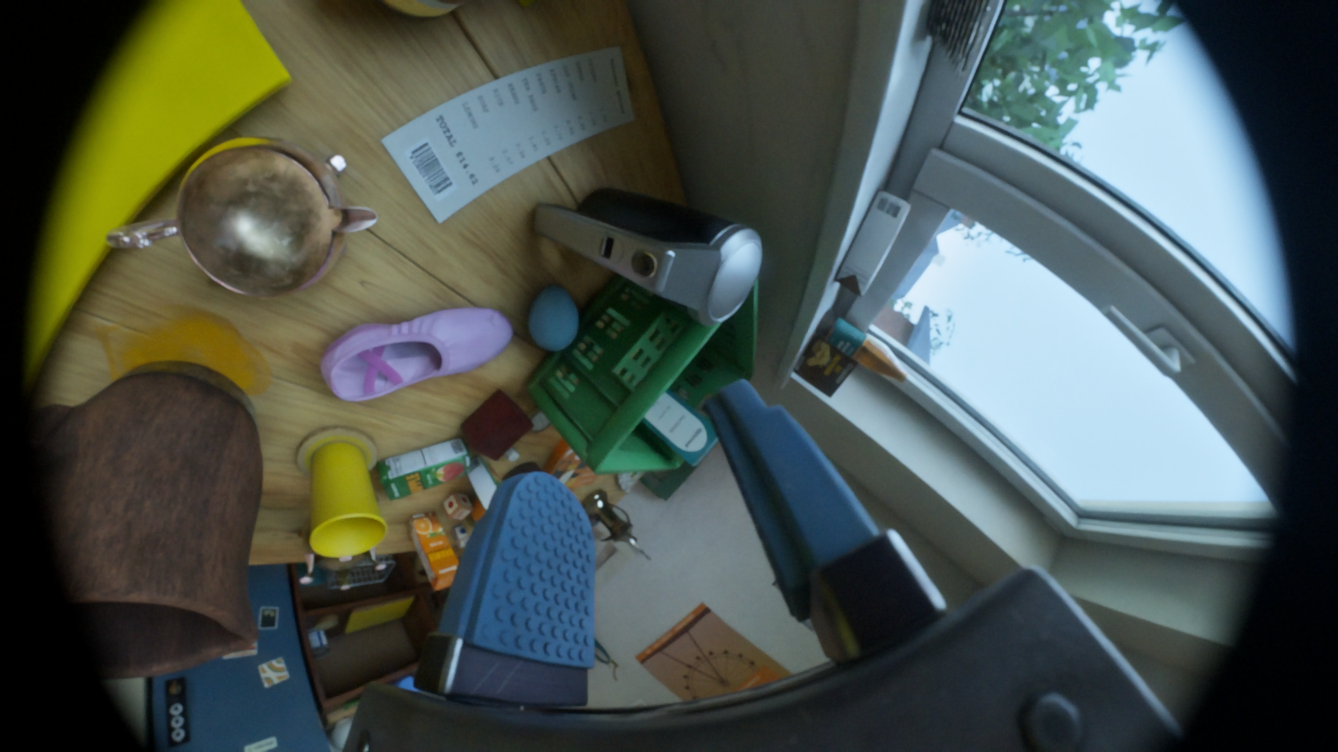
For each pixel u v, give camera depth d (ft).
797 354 1.704
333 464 0.518
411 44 0.249
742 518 3.649
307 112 0.196
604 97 0.638
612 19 0.456
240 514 0.199
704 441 1.801
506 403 1.049
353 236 0.412
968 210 0.657
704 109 0.780
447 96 0.379
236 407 0.261
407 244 0.534
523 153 0.613
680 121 0.899
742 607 3.183
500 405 1.047
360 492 0.534
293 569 1.428
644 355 1.778
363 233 0.429
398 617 2.451
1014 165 0.427
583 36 0.458
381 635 2.170
